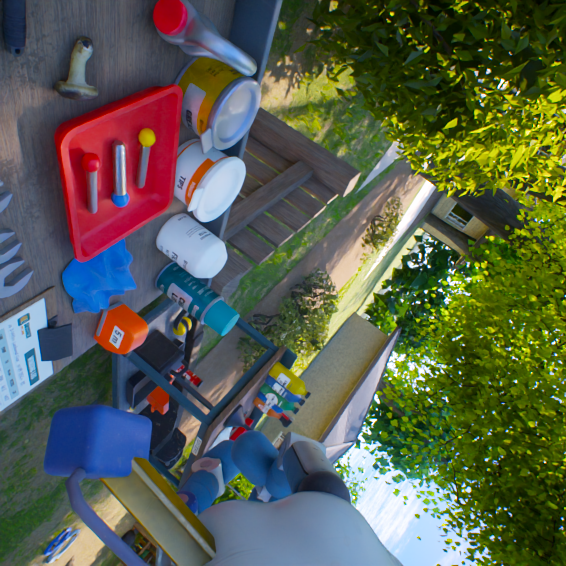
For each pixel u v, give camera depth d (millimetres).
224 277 1322
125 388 2621
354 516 149
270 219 1659
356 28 2026
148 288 907
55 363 783
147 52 526
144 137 582
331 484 161
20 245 550
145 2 481
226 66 598
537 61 1576
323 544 137
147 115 587
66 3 412
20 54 394
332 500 152
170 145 628
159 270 898
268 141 1900
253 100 639
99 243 638
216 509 153
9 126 441
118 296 827
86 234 633
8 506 2921
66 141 469
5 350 644
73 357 831
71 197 525
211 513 151
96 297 727
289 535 140
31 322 653
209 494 232
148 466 137
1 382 684
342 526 143
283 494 223
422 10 1780
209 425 2055
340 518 146
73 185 556
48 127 479
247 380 2261
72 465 121
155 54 538
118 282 704
